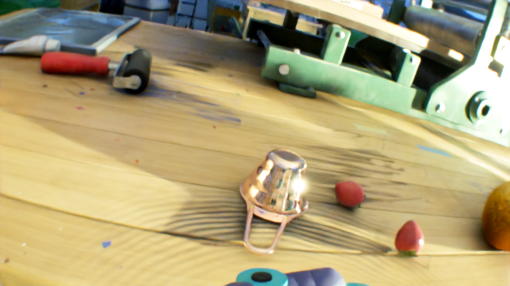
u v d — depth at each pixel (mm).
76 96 326
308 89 521
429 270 223
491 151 600
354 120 491
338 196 264
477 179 424
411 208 301
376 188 319
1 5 1245
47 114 277
